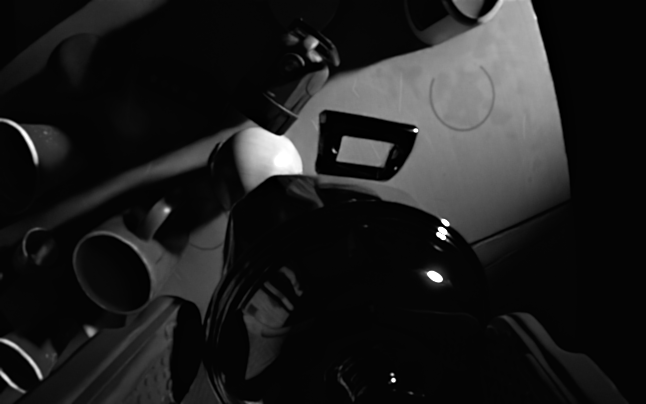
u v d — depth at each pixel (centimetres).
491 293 38.4
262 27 29.5
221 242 35.4
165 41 29.4
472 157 33.6
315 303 8.1
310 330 8.0
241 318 8.9
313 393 8.3
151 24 28.9
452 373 9.0
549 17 96.5
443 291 8.7
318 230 9.1
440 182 34.3
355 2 29.1
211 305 9.4
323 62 18.5
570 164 112.1
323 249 8.7
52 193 33.2
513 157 33.7
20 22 39.4
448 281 9.0
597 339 139.9
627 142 110.2
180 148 32.5
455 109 32.2
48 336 31.6
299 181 13.6
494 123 32.7
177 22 29.0
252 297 8.9
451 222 35.6
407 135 12.1
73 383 5.1
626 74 102.1
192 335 9.4
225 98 30.5
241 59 30.3
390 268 8.4
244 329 8.8
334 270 8.3
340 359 8.2
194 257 35.8
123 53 29.5
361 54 30.5
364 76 31.1
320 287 8.1
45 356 29.8
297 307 8.2
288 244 9.1
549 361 6.3
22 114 30.5
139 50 29.5
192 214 34.4
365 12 29.4
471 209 35.2
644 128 108.6
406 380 8.9
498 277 37.8
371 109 32.0
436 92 31.7
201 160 32.9
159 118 31.5
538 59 30.8
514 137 33.1
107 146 32.0
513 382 7.1
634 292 132.9
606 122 107.6
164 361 7.6
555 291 39.1
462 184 34.4
